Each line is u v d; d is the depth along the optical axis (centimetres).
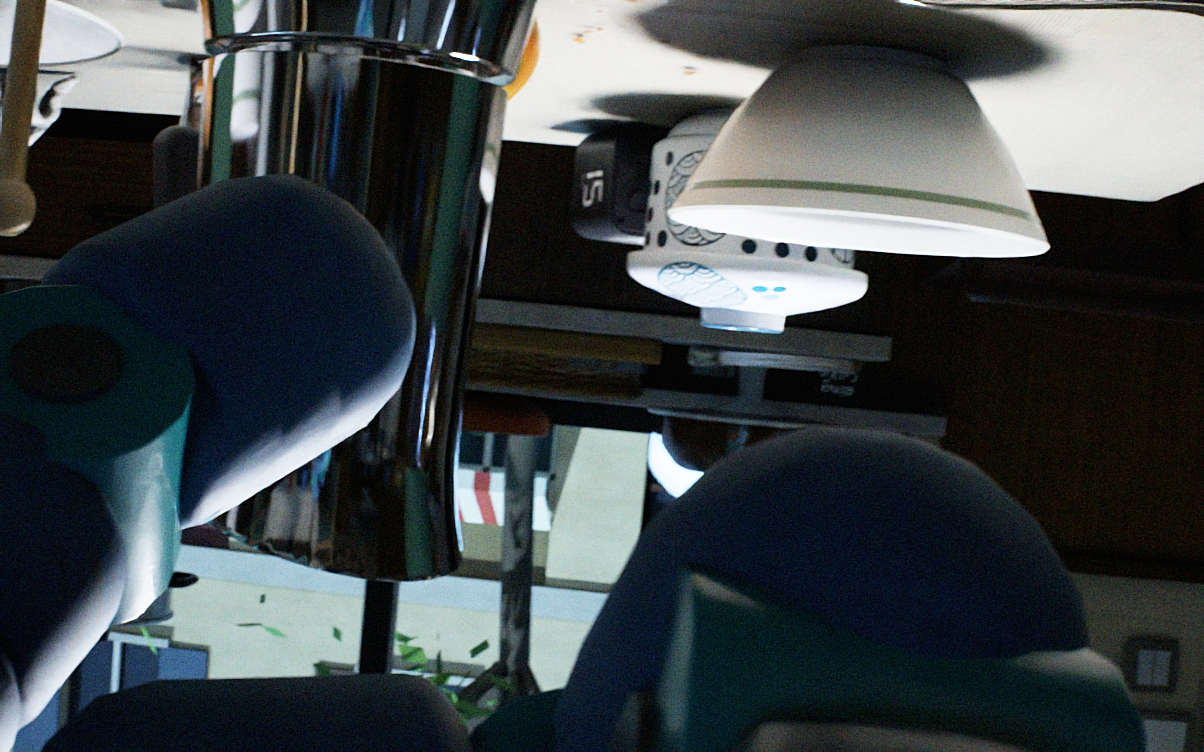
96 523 7.8
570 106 83.4
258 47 39.8
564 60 70.1
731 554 5.2
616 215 86.6
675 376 261.5
